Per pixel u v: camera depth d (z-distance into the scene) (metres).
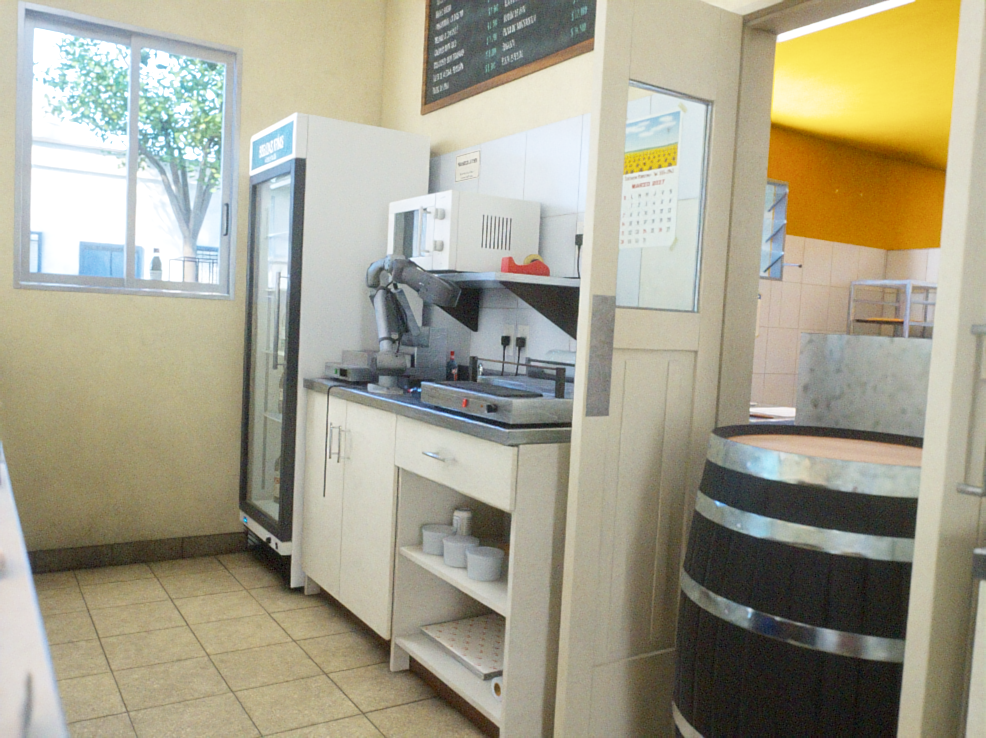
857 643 1.499
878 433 2.029
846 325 6.048
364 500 2.879
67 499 3.549
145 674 2.614
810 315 6.080
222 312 3.831
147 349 3.671
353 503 2.960
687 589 1.805
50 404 3.484
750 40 2.284
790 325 5.969
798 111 5.284
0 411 3.388
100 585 3.405
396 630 2.722
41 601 3.190
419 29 3.818
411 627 2.752
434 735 2.330
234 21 3.751
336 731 2.324
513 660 2.161
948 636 1.324
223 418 3.874
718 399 2.341
